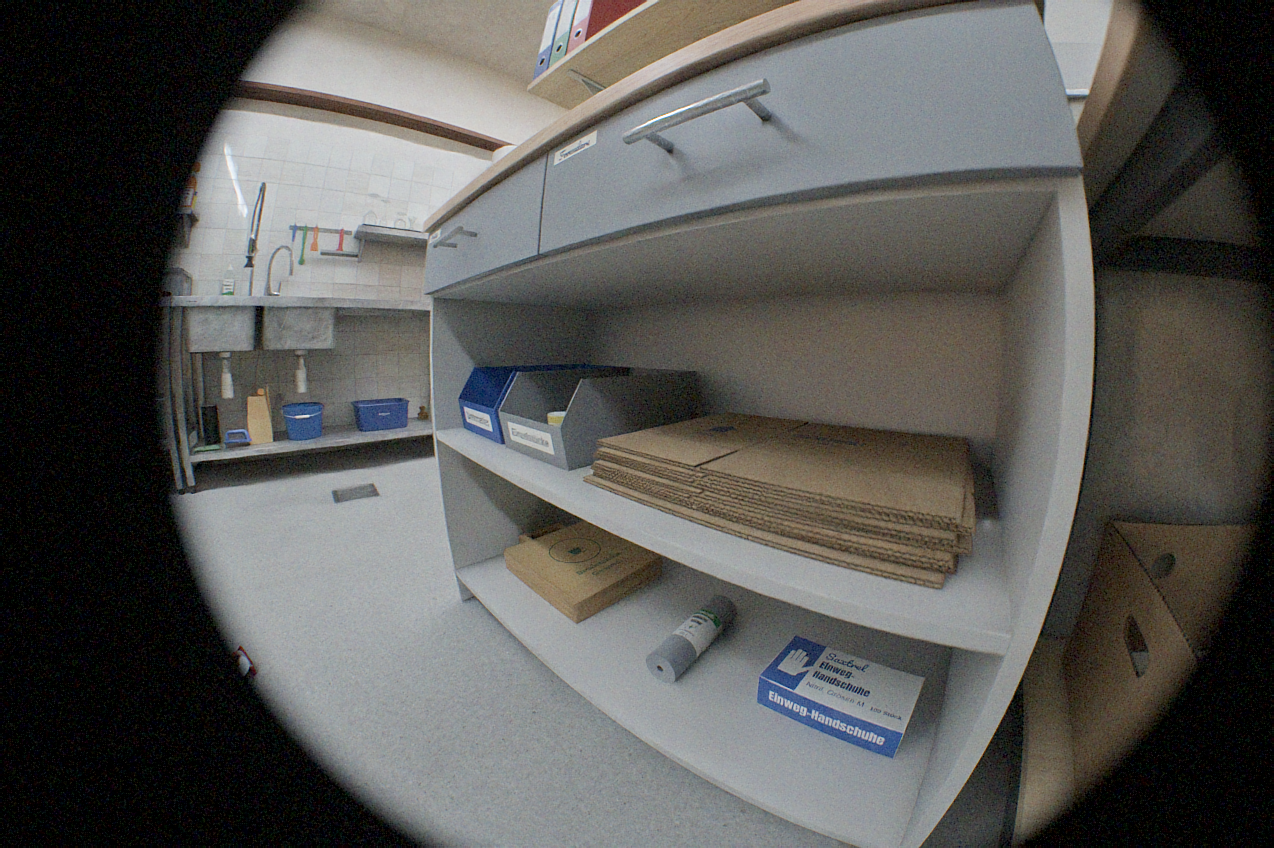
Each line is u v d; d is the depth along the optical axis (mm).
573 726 510
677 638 596
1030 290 310
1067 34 425
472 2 1655
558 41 816
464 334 838
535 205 466
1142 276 437
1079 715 251
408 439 2238
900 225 306
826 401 763
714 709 494
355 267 1880
